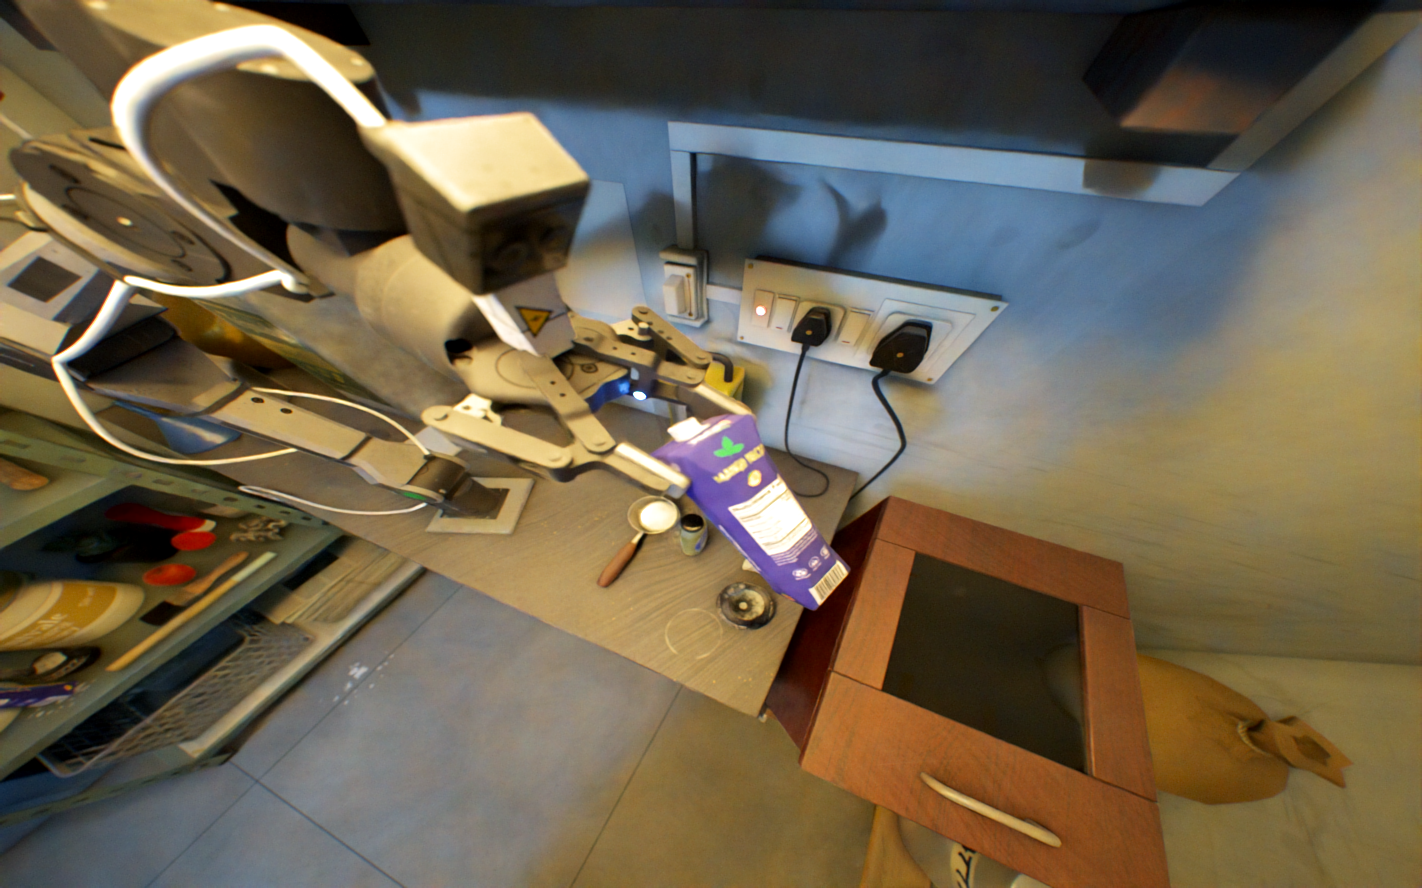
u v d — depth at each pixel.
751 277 0.363
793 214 0.319
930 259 0.311
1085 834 0.327
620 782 0.938
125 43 0.088
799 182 0.296
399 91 0.349
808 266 0.346
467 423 0.132
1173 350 0.305
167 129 0.110
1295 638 0.630
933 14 0.201
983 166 0.241
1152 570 0.605
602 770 0.952
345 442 0.399
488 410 0.145
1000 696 0.481
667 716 1.028
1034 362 0.359
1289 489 0.381
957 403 0.440
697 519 0.441
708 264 0.393
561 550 0.556
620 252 0.422
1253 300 0.259
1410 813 0.518
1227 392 0.319
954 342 0.345
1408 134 0.182
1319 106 0.179
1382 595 0.466
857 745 0.365
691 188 0.322
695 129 0.281
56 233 0.147
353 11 0.303
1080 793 0.345
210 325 0.674
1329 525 0.402
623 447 0.145
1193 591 0.616
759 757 0.974
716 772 0.953
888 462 0.569
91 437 0.738
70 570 0.806
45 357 0.225
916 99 0.232
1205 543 0.500
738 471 0.153
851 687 0.397
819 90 0.244
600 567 0.540
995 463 0.511
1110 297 0.288
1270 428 0.333
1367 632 0.544
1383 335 0.250
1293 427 0.325
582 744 0.986
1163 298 0.277
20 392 0.657
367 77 0.108
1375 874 0.518
